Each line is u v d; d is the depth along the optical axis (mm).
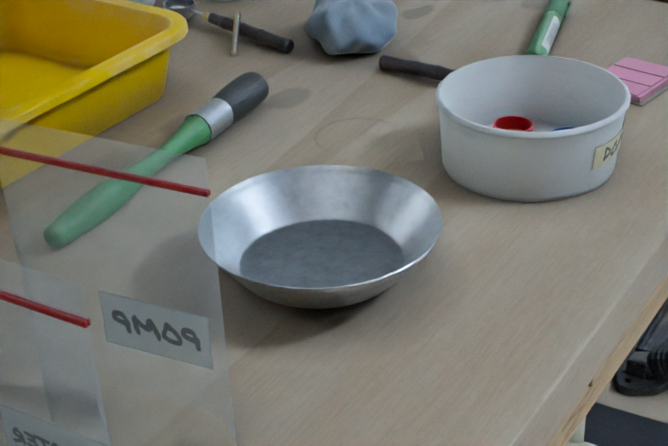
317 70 1043
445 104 889
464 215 828
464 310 733
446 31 1103
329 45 1049
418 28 1112
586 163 827
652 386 1701
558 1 1099
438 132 935
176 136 904
